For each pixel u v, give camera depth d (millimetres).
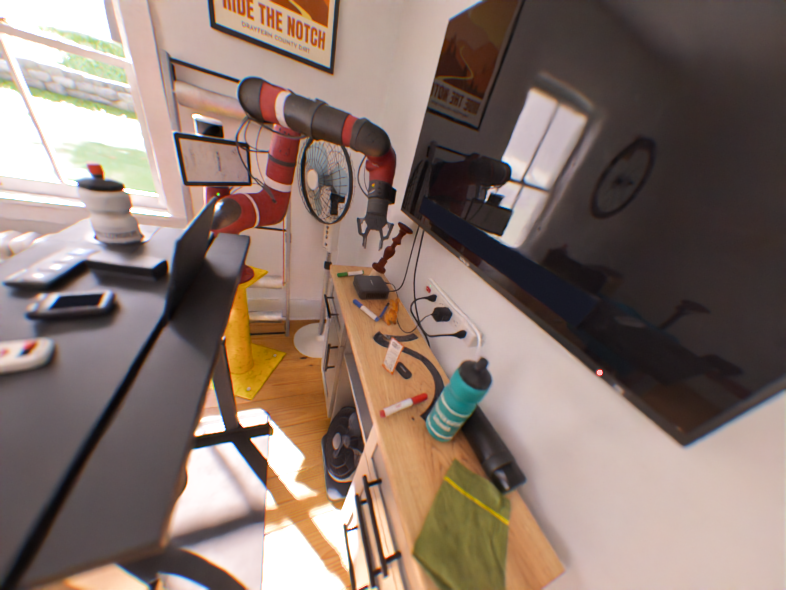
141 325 384
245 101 704
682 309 284
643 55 316
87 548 197
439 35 861
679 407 286
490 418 638
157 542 209
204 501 948
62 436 250
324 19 1075
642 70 317
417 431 571
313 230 1607
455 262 774
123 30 972
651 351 308
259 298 1759
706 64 268
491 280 551
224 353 891
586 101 377
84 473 232
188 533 869
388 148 706
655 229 306
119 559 203
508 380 587
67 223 1172
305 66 1148
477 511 461
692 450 320
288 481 1072
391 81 1255
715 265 262
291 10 1028
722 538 297
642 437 366
